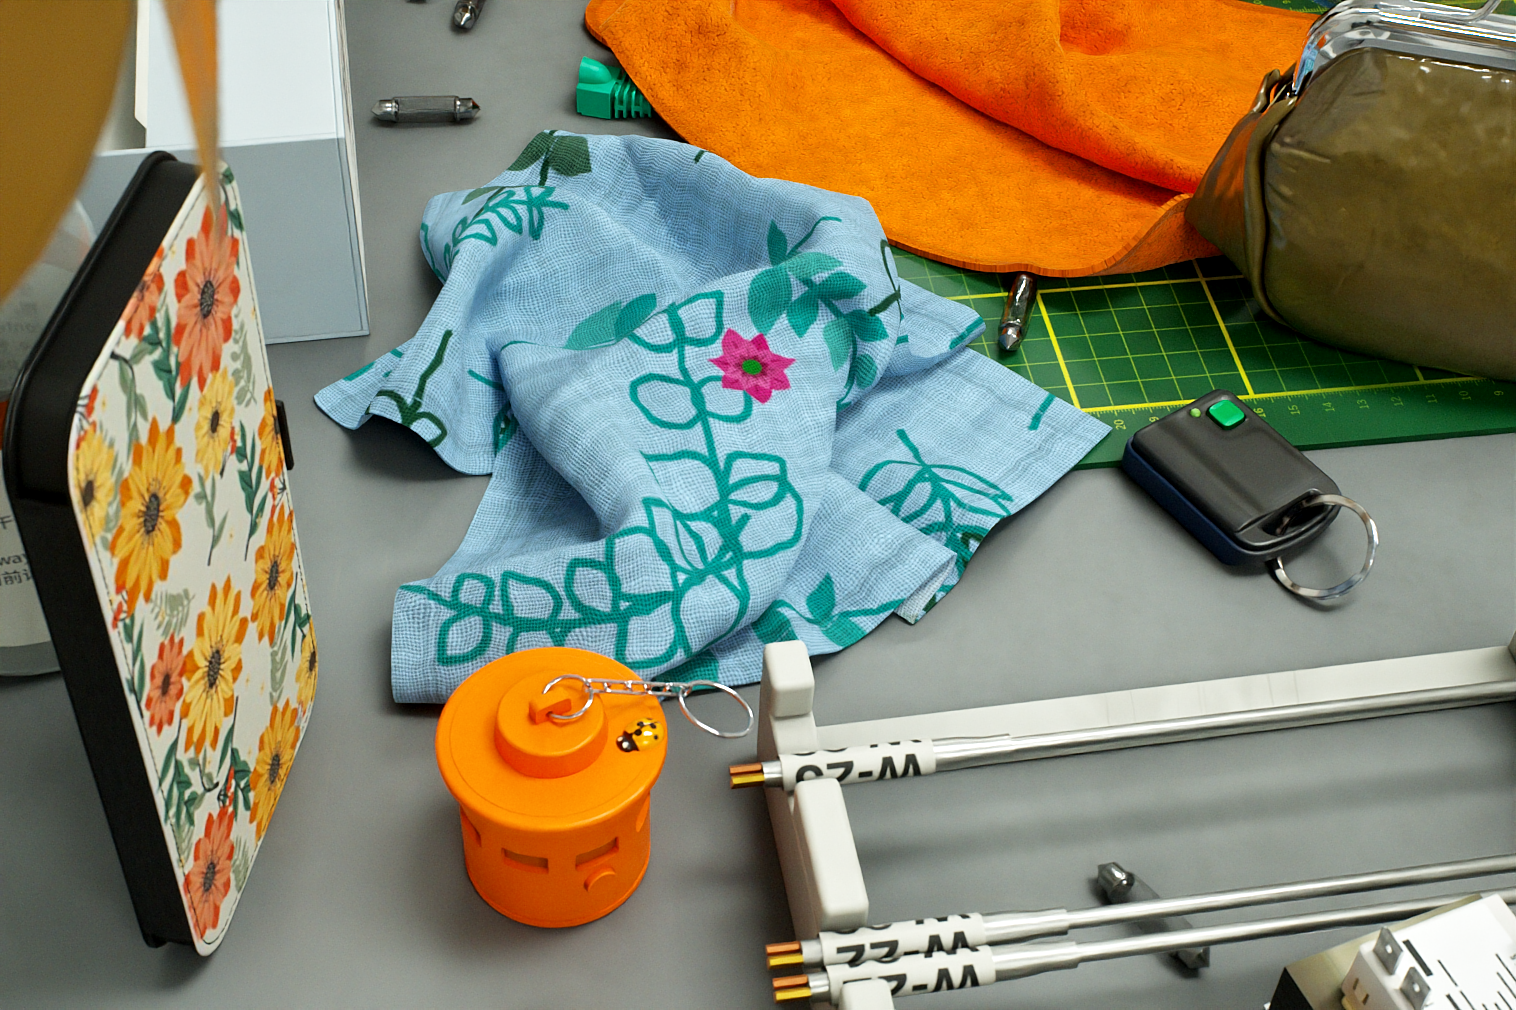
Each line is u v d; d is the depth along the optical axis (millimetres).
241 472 459
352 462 597
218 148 163
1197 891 511
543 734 472
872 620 560
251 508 469
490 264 612
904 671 553
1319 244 601
